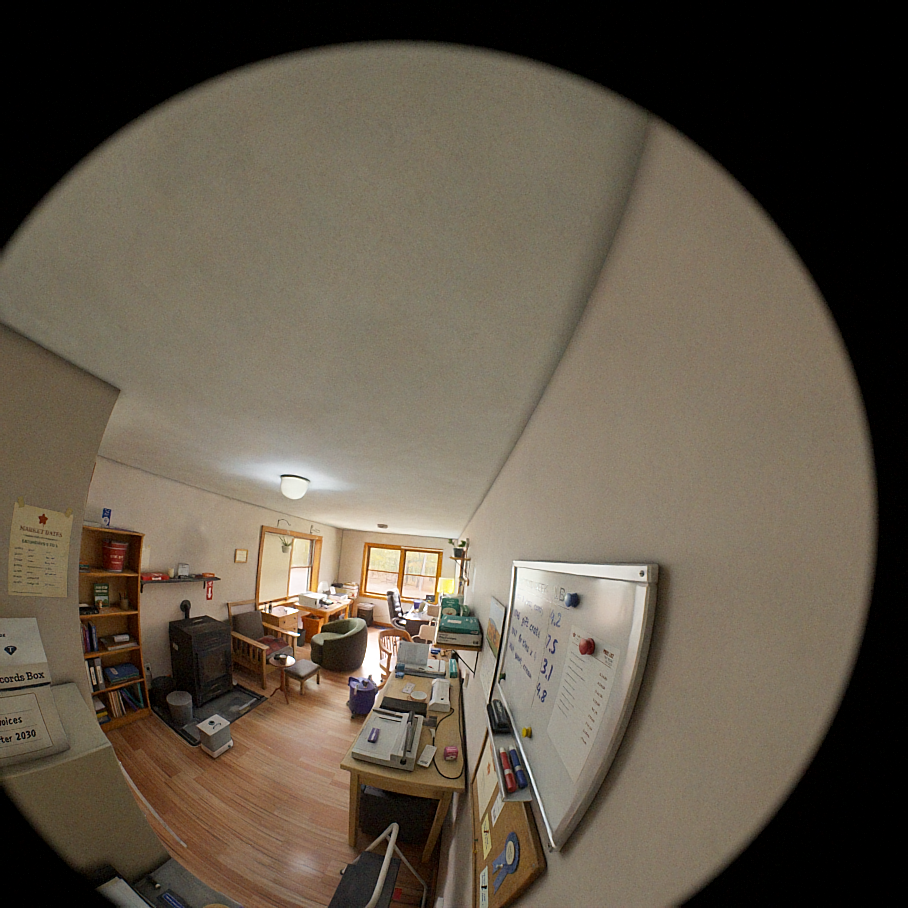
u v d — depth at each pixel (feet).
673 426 0.502
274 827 2.389
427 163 0.360
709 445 0.362
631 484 0.768
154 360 1.378
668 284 0.317
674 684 0.380
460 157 0.315
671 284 0.305
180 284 0.783
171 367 1.532
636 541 0.724
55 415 0.939
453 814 2.420
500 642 2.717
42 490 0.930
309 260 0.848
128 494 4.851
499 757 1.202
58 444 1.045
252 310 1.141
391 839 1.522
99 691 2.734
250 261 0.786
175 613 6.488
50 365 0.704
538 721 1.153
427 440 3.078
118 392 1.618
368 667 11.654
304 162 0.326
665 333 0.426
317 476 5.227
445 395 2.086
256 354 1.580
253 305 1.102
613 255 0.501
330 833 2.582
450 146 0.273
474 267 0.854
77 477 1.325
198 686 5.546
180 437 3.150
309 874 1.495
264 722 5.905
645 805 0.226
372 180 0.446
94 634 3.142
